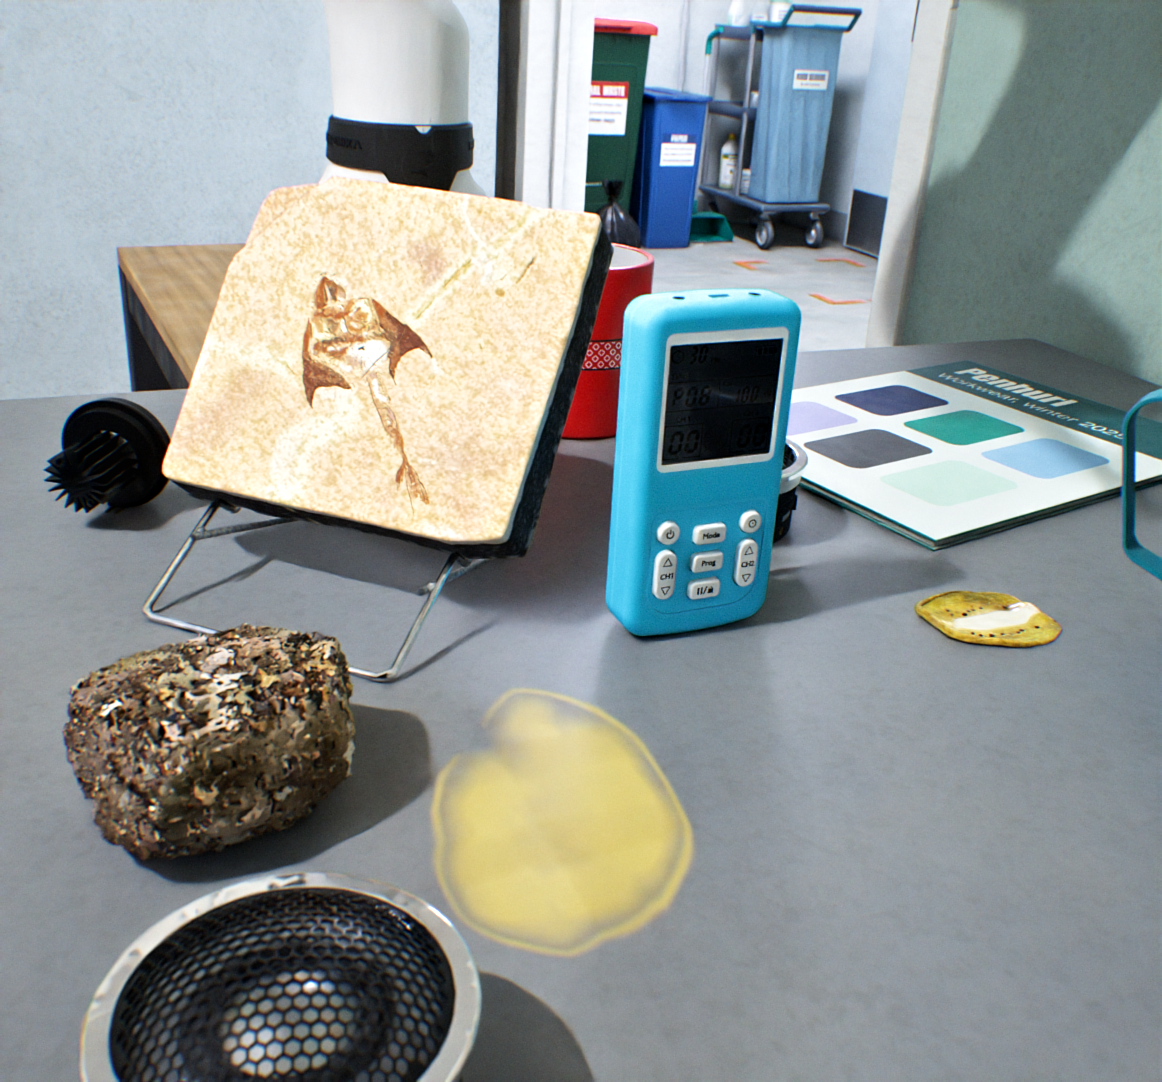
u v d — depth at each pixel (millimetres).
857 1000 285
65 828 326
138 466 512
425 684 405
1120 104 857
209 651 340
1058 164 918
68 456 484
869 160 5207
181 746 298
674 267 4807
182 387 838
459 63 925
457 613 453
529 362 436
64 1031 263
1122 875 334
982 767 379
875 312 1138
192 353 805
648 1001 281
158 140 1753
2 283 1752
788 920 309
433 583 423
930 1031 278
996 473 614
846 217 5506
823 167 5638
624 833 337
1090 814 359
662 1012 278
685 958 295
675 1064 265
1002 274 987
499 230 458
